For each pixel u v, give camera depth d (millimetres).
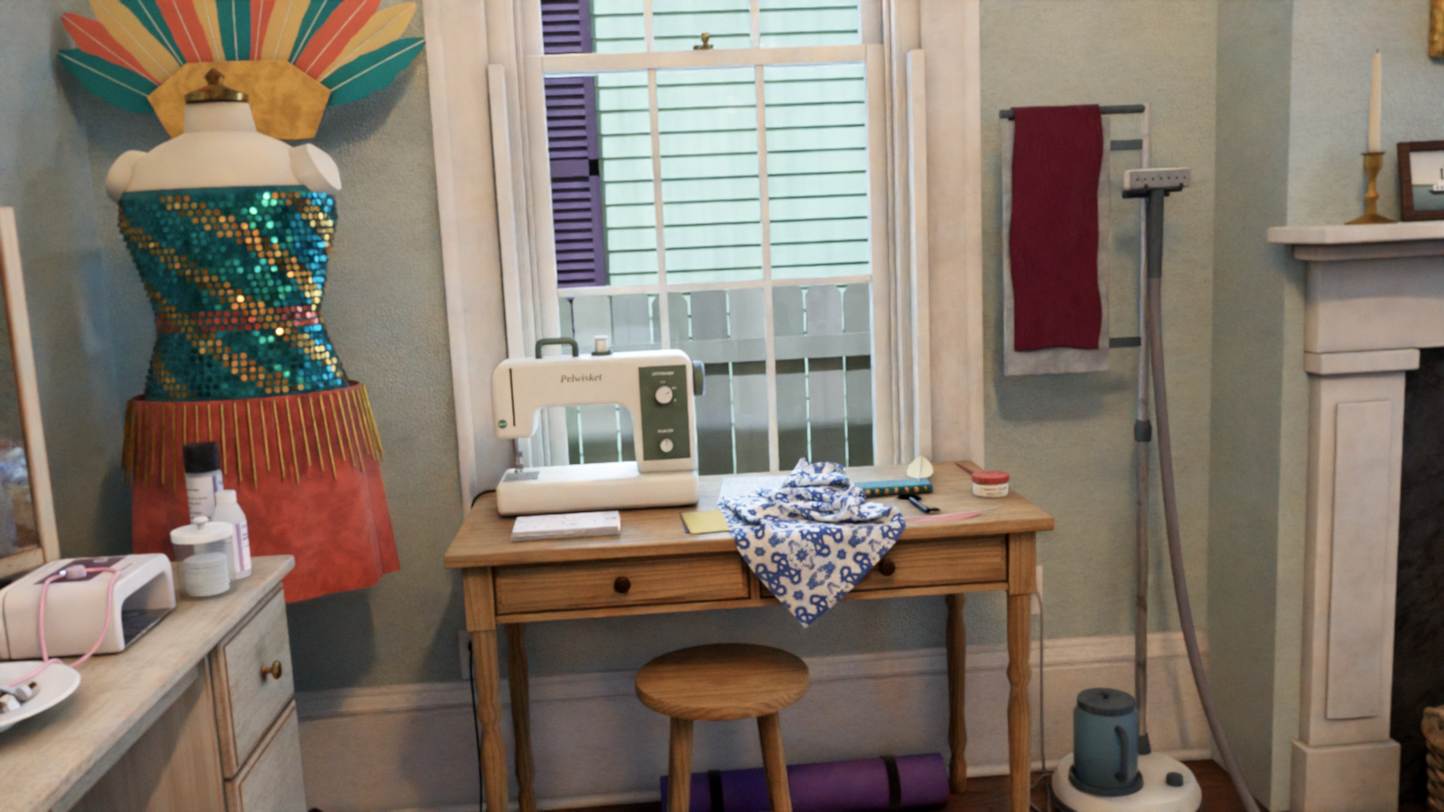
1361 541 2382
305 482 2142
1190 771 2534
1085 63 2548
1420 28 2288
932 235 2561
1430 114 2315
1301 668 2466
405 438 2561
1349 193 2327
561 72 2540
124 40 2264
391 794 2655
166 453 2112
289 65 2266
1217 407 2649
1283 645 2460
